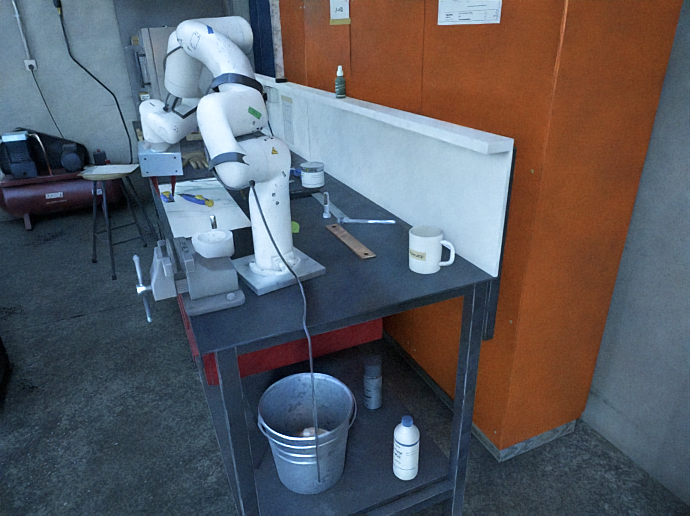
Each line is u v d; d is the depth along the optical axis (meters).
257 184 1.120
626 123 1.352
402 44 1.782
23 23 3.840
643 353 1.641
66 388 2.226
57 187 4.043
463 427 1.374
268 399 1.488
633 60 1.273
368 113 1.464
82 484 1.746
